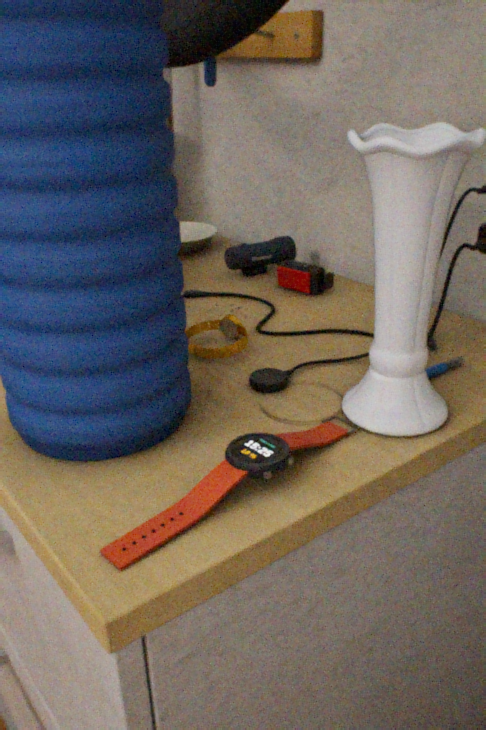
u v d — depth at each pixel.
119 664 0.374
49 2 0.352
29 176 0.388
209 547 0.395
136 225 0.422
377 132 0.473
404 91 0.715
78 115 0.378
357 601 0.504
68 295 0.423
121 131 0.398
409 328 0.481
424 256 0.456
